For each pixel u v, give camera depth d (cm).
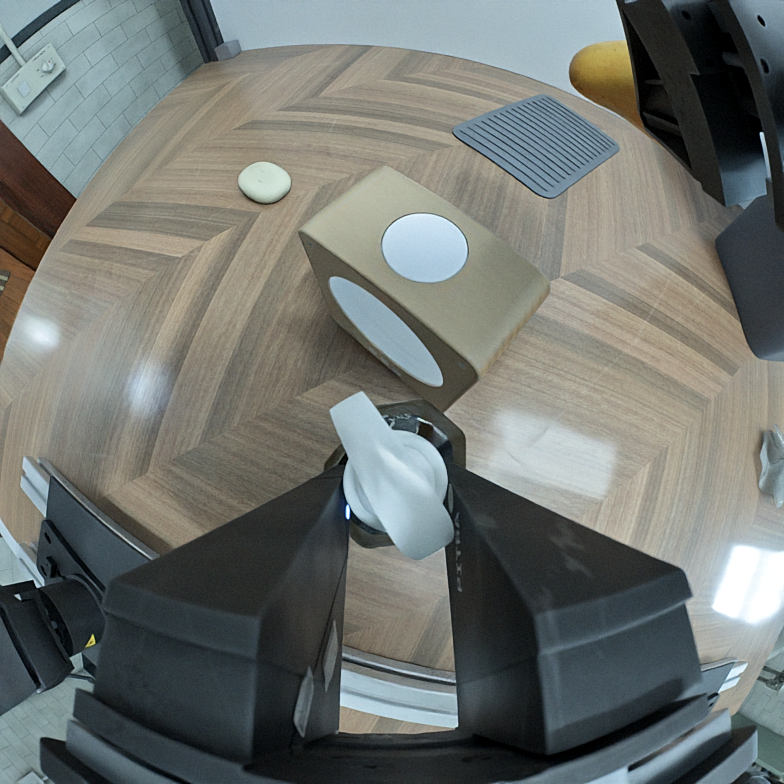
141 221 31.7
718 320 28.8
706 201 32.9
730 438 26.0
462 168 31.9
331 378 27.7
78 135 46.2
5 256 142.2
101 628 16.7
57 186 48.9
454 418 27.0
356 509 9.4
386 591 24.5
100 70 36.9
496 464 26.3
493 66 37.6
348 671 19.6
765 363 27.7
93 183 34.5
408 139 32.9
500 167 32.0
